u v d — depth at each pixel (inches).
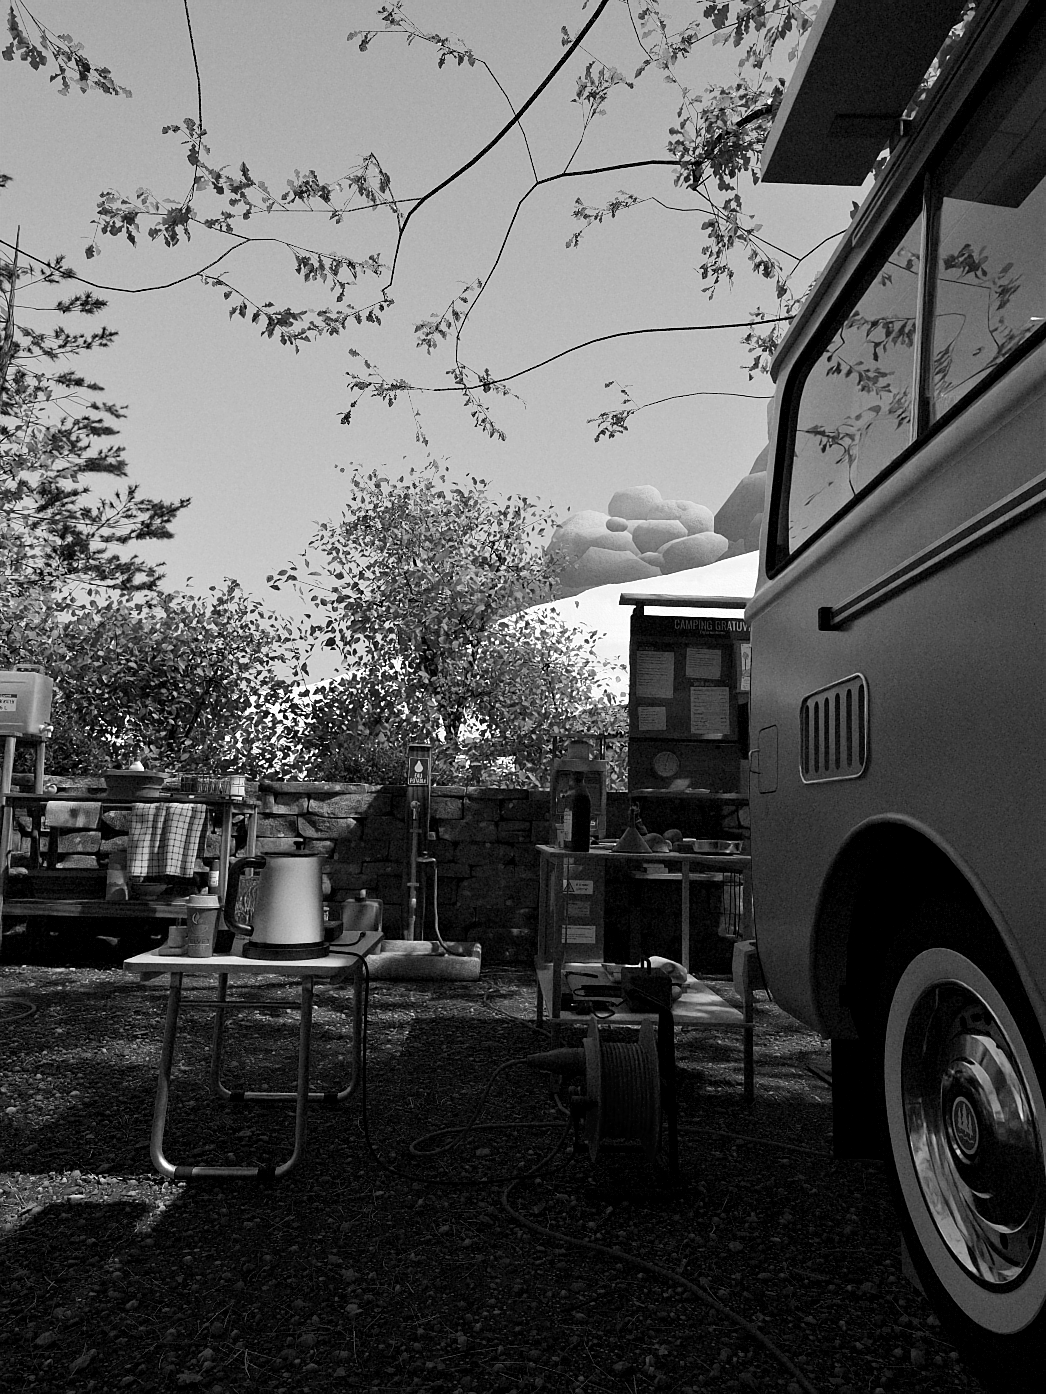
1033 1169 46.96
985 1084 50.22
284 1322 53.95
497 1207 70.61
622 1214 70.13
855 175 62.52
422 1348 51.62
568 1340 52.92
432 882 201.76
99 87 277.82
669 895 202.96
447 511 410.28
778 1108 97.78
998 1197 49.26
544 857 134.27
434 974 169.86
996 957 48.08
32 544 329.50
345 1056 114.22
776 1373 50.43
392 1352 51.20
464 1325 54.06
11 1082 99.84
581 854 100.70
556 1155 81.37
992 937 48.79
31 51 263.00
